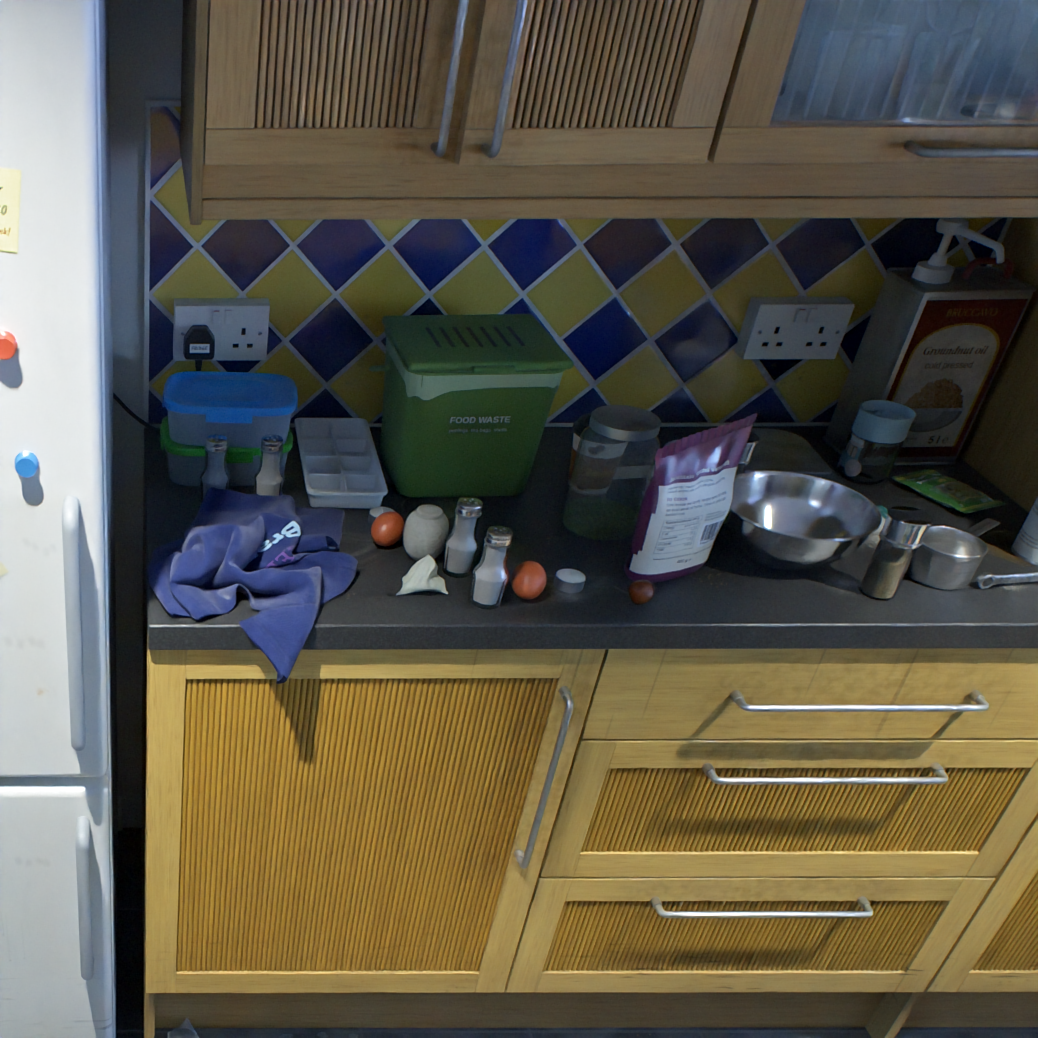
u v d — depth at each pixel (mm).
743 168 1409
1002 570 1626
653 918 1886
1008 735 1649
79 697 1449
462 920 1891
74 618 1377
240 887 1843
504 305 1873
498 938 1909
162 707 1621
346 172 1412
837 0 1576
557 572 1593
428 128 1361
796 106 1556
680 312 1879
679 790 1720
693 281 1850
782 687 1599
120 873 2468
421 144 1371
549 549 1675
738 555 1660
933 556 1570
